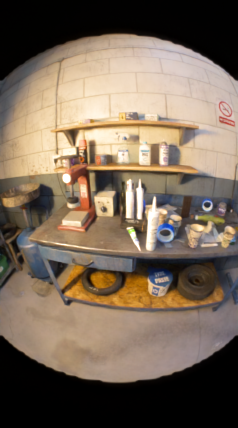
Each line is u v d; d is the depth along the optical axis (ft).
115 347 2.813
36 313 3.603
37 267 4.465
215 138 3.324
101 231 3.204
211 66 2.023
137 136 3.745
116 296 3.947
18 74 2.848
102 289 3.949
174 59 2.402
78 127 3.235
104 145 3.977
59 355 2.231
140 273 4.756
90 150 4.085
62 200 4.865
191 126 2.814
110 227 3.341
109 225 3.418
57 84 3.238
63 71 3.039
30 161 4.483
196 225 2.553
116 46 2.409
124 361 2.302
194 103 3.038
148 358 2.334
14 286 4.462
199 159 3.678
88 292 4.066
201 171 3.797
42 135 4.064
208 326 2.896
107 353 2.596
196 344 2.382
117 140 3.868
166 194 4.164
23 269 5.445
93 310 4.071
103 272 4.848
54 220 3.664
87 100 3.481
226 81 2.198
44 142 4.152
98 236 3.041
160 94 3.134
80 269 4.953
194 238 2.426
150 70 2.813
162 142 3.351
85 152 3.722
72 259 3.004
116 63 2.825
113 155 4.048
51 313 3.752
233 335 1.767
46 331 3.028
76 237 3.011
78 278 4.570
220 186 3.835
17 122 3.937
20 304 3.753
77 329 3.340
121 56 2.663
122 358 2.418
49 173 4.562
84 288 4.201
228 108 2.762
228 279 4.390
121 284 4.216
